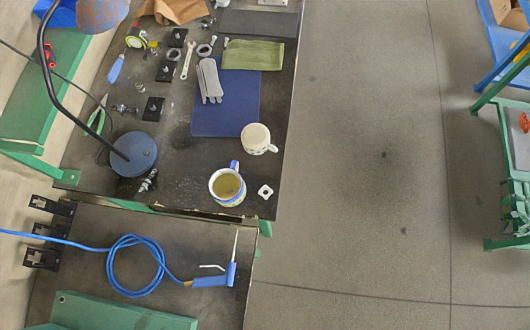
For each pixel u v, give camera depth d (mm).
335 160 1774
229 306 788
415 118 1852
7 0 604
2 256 704
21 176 759
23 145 633
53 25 753
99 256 848
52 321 719
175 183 866
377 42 2080
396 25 2135
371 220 1640
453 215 1627
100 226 880
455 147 1772
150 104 926
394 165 1748
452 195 1668
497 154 1743
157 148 909
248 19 1075
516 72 1427
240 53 1008
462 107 1869
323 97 1932
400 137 1810
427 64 1999
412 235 1600
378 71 1989
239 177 758
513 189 1479
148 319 719
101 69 1032
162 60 1016
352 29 2131
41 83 690
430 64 1998
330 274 1550
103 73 1025
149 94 981
